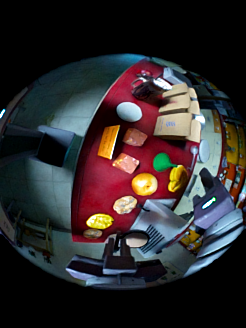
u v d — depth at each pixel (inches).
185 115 8.57
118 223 17.43
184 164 18.75
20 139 12.76
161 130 12.44
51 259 17.81
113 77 31.66
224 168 42.76
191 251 36.65
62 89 26.10
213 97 28.13
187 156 18.46
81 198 13.31
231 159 35.96
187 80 7.90
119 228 18.12
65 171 44.61
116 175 14.07
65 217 51.57
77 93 31.55
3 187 27.22
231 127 27.96
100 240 17.89
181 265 21.94
